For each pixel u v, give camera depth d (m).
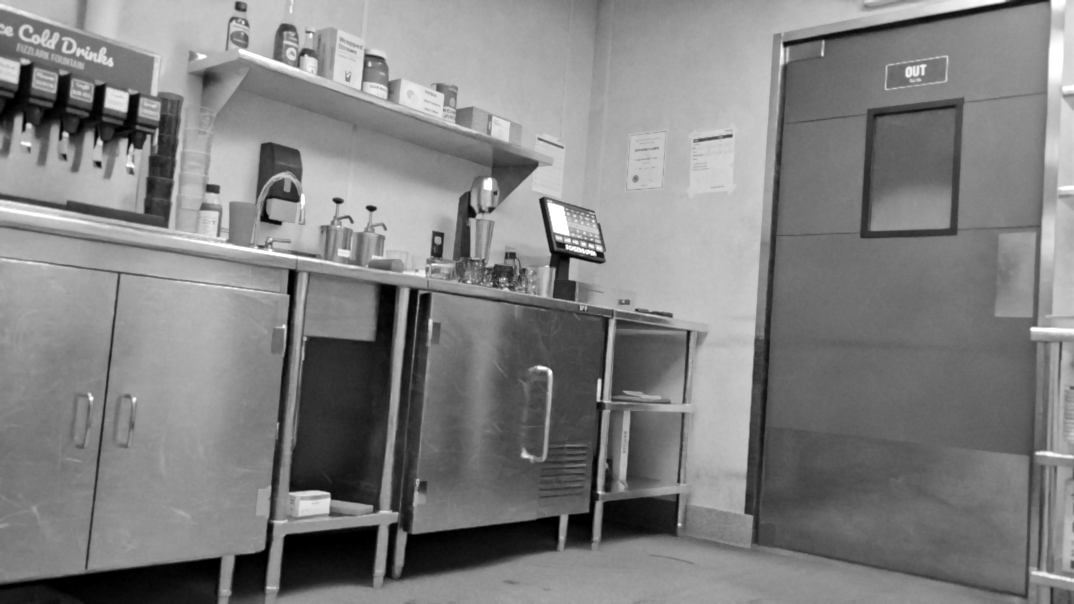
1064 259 3.186
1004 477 3.265
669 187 4.251
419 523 2.726
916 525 3.437
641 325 3.845
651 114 4.358
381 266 2.812
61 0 2.691
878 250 3.633
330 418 2.998
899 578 3.439
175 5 2.953
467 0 3.944
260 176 3.162
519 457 3.060
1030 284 3.275
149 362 2.122
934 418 3.436
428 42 3.777
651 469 4.158
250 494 2.325
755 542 3.835
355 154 3.502
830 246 3.761
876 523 3.531
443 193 3.852
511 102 4.165
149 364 2.122
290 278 2.557
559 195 4.428
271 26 3.219
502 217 4.130
